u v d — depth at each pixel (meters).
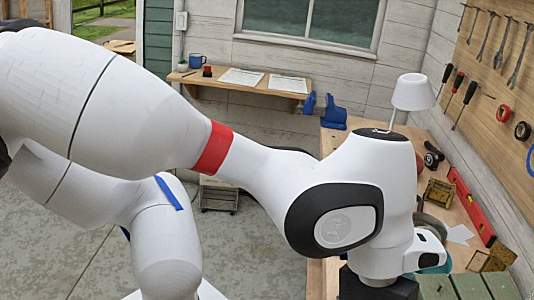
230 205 2.466
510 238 0.958
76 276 1.752
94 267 1.837
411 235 0.401
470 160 1.325
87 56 0.266
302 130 2.375
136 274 0.455
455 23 1.583
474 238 1.053
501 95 1.099
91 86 0.259
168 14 3.345
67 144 0.267
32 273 1.690
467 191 1.215
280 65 2.179
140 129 0.278
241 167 0.439
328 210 0.339
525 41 0.899
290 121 2.354
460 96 1.443
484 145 1.191
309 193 0.349
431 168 1.427
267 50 2.142
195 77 1.949
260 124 2.390
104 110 0.263
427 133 1.793
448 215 1.158
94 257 1.902
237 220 2.387
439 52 1.782
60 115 0.253
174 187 0.579
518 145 0.967
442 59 1.734
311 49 2.106
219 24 2.093
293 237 0.355
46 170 0.390
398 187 0.371
